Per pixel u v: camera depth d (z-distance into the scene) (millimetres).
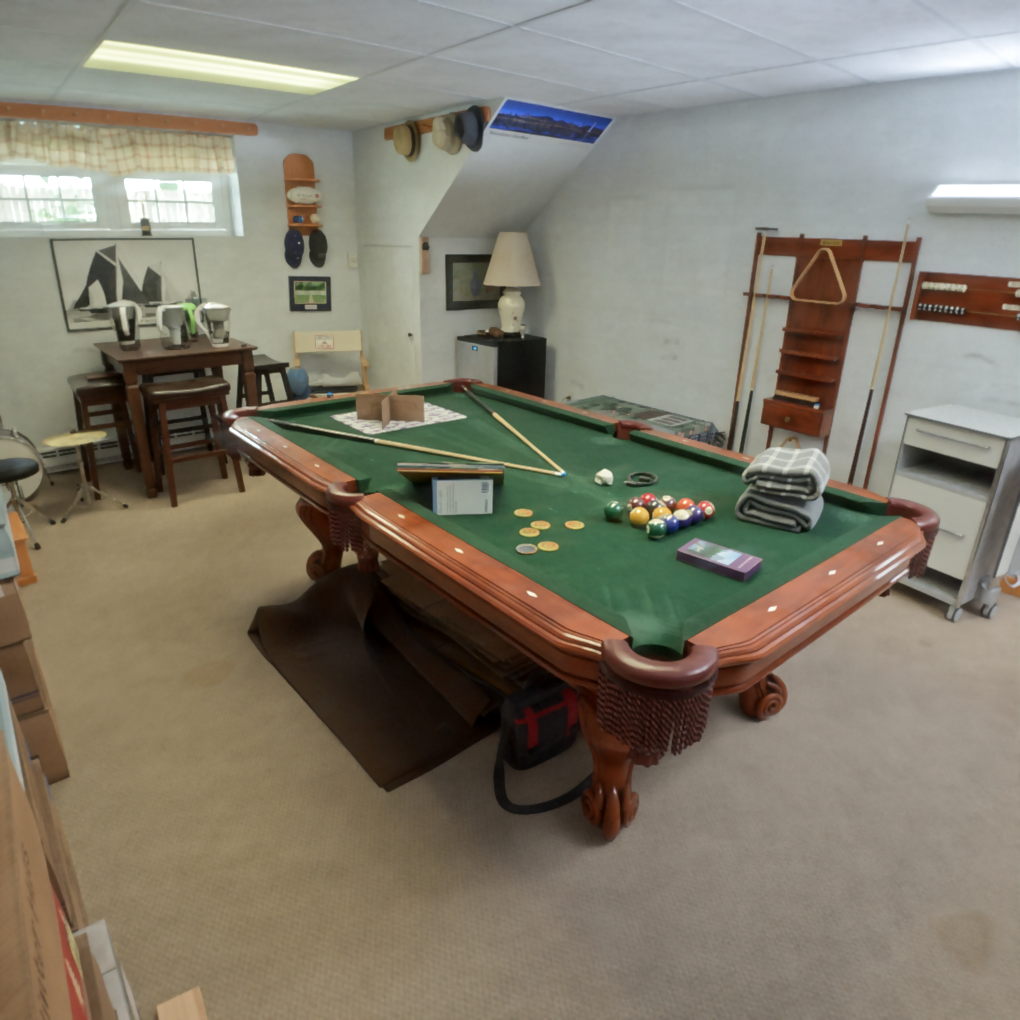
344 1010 1394
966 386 3144
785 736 2235
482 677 2467
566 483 2287
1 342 4113
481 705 2188
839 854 1790
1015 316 2888
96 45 2710
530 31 2543
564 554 1772
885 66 2812
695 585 1626
